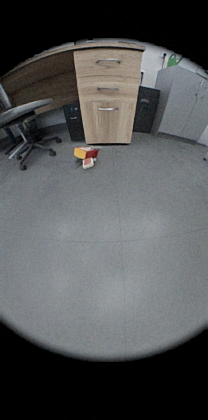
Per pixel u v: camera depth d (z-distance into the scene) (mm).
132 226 396
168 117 702
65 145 813
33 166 651
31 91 516
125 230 387
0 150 1073
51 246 344
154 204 454
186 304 195
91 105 473
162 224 396
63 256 325
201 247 319
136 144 802
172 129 811
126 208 443
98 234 379
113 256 331
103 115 541
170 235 366
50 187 518
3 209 431
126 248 347
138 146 780
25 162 702
